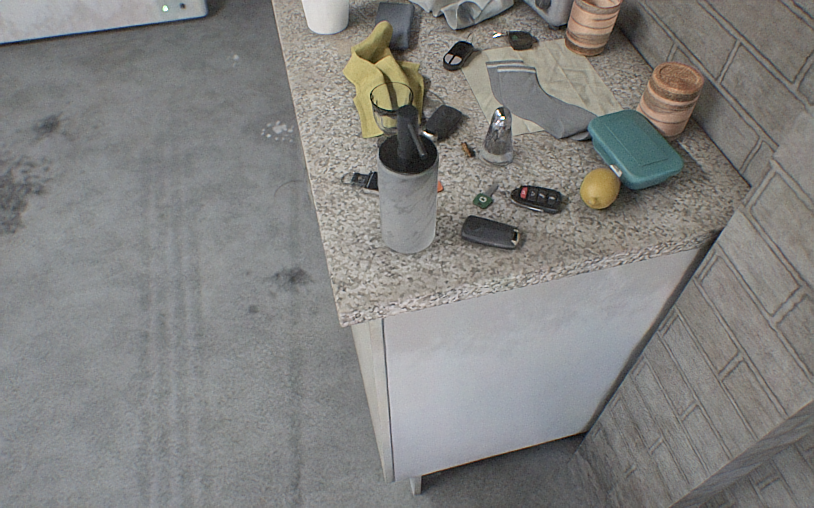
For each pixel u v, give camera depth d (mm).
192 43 2580
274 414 1558
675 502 998
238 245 1901
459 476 1462
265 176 2090
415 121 607
